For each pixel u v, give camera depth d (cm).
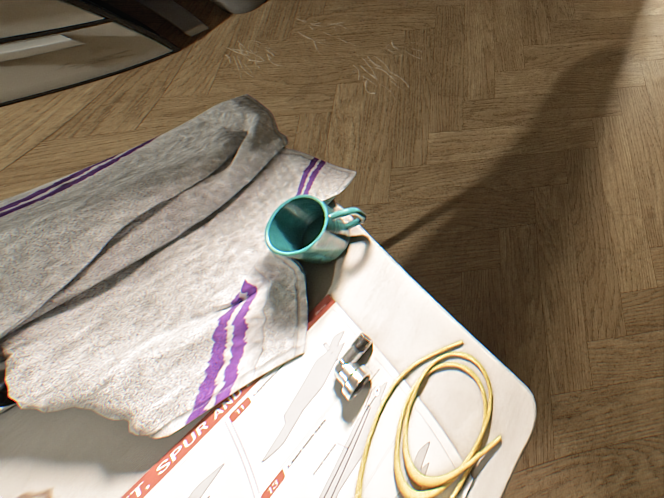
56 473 55.2
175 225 61.6
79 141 145.1
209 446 54.1
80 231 58.5
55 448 55.9
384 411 54.2
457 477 51.7
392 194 140.7
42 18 142.2
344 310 59.7
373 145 149.3
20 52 142.8
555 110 161.9
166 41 159.4
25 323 59.0
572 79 169.9
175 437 54.9
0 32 141.2
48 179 139.6
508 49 175.5
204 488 53.0
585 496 105.6
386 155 147.8
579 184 147.2
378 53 170.0
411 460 52.5
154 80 156.8
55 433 56.4
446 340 58.8
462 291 126.7
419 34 176.4
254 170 67.1
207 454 53.8
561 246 136.0
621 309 127.3
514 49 175.7
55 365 56.9
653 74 174.0
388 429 53.5
